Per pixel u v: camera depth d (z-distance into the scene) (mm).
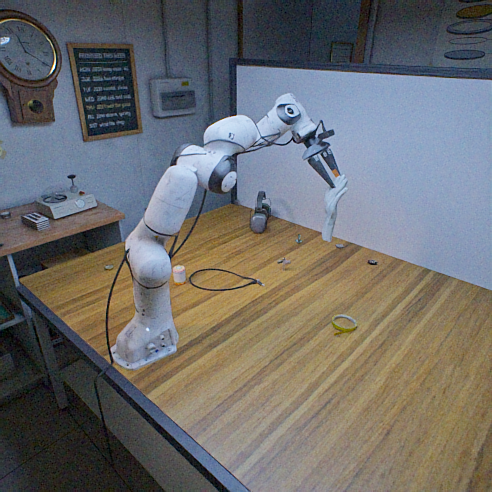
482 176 1557
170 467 1532
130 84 2488
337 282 1710
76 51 2199
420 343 1367
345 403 1131
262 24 3075
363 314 1509
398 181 1790
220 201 3424
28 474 1751
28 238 1863
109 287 1647
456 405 1132
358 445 1012
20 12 1894
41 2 2030
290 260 1879
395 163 1772
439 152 1634
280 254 1932
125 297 1584
